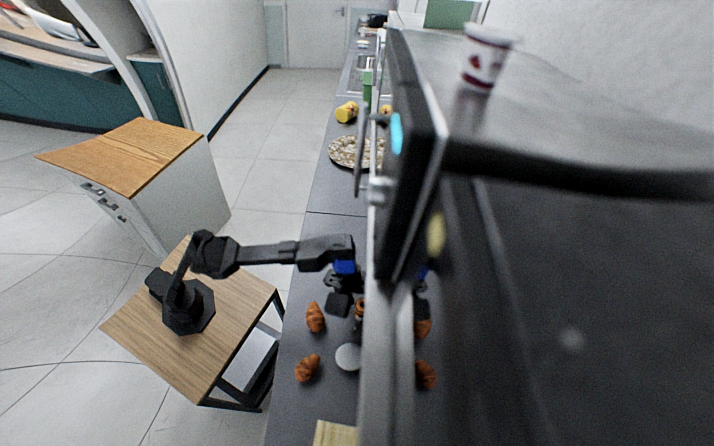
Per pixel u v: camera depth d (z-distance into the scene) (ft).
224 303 2.785
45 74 7.701
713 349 0.467
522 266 0.565
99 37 6.626
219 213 6.430
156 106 8.377
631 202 0.752
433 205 0.813
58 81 7.800
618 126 0.998
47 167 7.802
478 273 0.558
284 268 6.111
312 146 9.098
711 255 0.620
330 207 3.322
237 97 10.851
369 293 1.469
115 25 6.862
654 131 0.969
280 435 1.735
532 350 0.437
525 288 0.528
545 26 1.869
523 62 1.580
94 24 6.439
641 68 1.236
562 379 0.403
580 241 0.625
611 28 1.401
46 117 8.860
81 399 4.007
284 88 12.142
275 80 12.818
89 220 6.467
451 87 1.035
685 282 0.559
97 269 5.521
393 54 1.297
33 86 8.051
